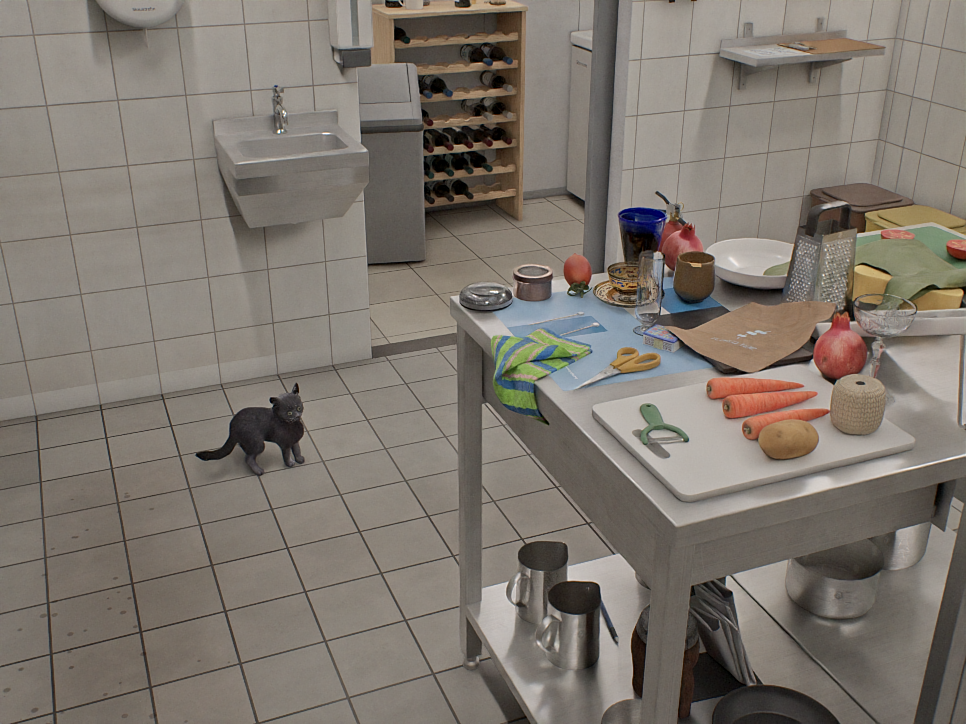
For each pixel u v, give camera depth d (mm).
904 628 2294
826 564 2481
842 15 4087
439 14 4758
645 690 1577
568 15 5333
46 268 3357
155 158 3344
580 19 5365
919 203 4248
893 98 4287
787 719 2051
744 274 2080
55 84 3154
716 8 3872
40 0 3052
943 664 1795
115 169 3313
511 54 5094
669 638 1503
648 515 1470
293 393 3180
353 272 3755
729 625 2037
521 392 1808
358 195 3326
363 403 3610
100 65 3178
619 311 2040
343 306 3794
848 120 4301
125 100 3243
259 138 3341
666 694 1550
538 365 1819
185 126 3339
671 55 3880
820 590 2298
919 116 4176
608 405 1673
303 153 3181
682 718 2049
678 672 1540
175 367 3650
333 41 3354
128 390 3622
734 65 3997
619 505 1651
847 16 4097
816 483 1495
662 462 1520
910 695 2116
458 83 5260
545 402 1744
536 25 5290
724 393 1681
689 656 2021
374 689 2394
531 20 5270
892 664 2195
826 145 4311
